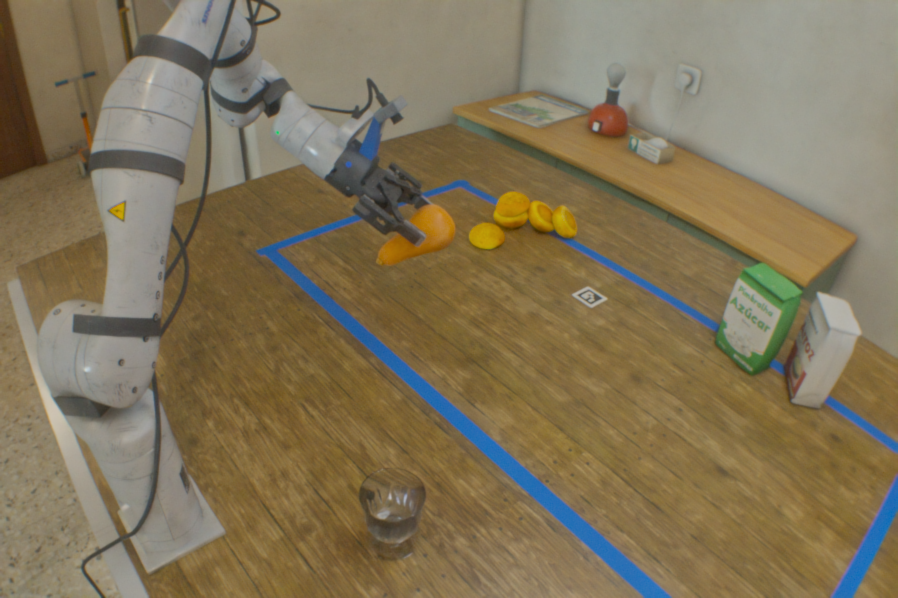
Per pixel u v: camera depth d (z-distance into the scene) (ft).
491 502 2.576
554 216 4.142
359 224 4.348
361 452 2.783
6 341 7.769
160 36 1.572
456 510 2.547
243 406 2.995
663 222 4.476
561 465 2.723
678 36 5.267
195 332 3.431
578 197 4.737
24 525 5.544
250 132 5.681
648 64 5.703
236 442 2.819
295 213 4.485
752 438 2.821
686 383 3.124
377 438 2.847
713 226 4.527
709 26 4.947
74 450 2.767
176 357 3.268
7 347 7.669
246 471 2.692
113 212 1.625
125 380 1.729
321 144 2.660
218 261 3.996
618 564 2.331
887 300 4.602
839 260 4.689
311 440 2.835
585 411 2.975
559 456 2.762
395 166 2.953
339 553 2.389
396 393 3.069
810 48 4.253
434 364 3.230
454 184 4.856
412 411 2.977
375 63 5.931
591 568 2.324
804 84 4.460
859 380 3.138
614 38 5.877
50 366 1.704
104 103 1.622
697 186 5.084
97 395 1.703
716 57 5.050
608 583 2.270
